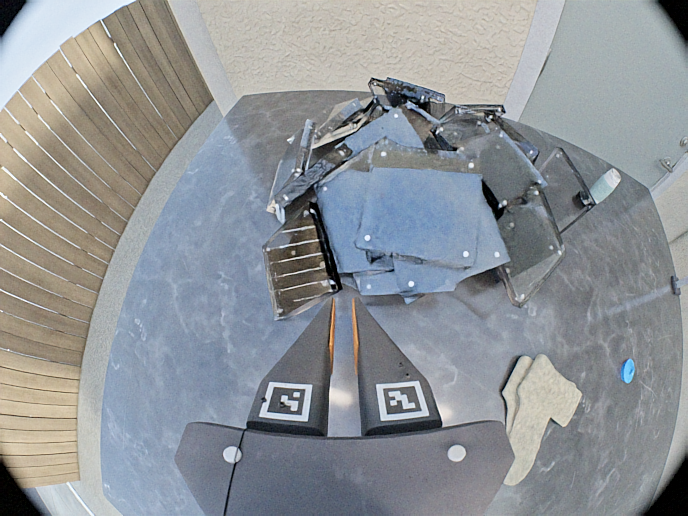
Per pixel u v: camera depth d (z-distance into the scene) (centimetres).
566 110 46.3
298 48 56.2
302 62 61.0
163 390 30.4
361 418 8.5
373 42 50.9
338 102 56.4
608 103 34.1
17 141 41.3
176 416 28.4
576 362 25.6
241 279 38.1
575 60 30.9
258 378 31.3
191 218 44.9
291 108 57.3
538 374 23.7
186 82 186.5
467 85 54.8
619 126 37.1
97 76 88.0
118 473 20.7
